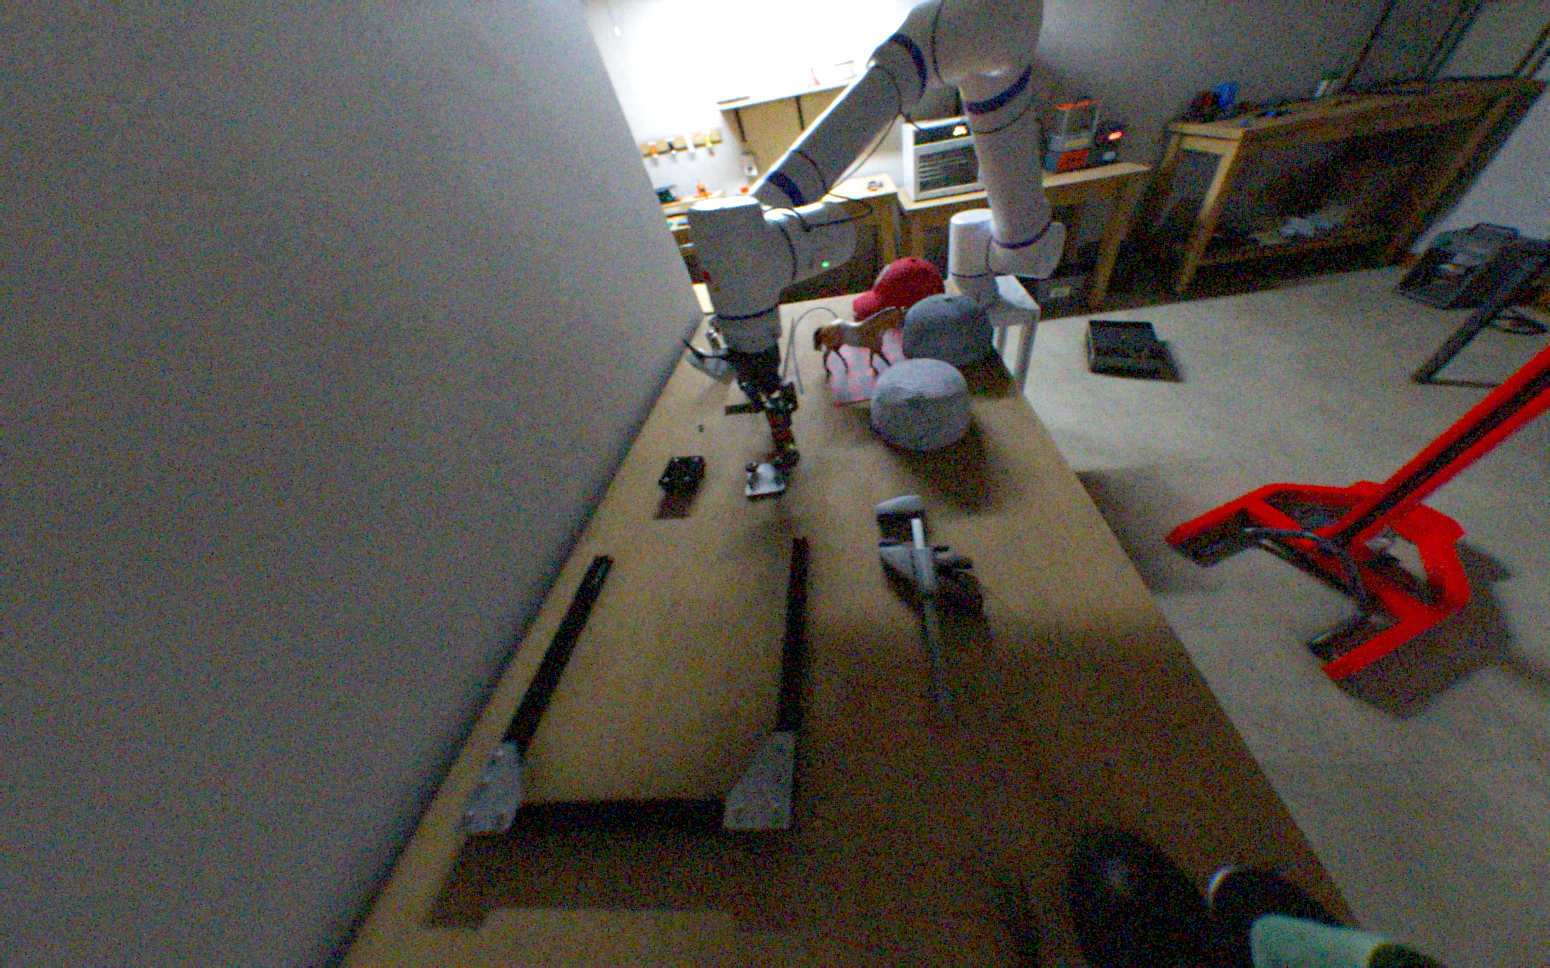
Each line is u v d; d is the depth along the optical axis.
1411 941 0.719
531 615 0.546
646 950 0.302
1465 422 0.837
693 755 0.390
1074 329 2.416
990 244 1.202
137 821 0.254
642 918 0.314
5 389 0.230
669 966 0.294
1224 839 0.300
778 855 0.329
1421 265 2.109
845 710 0.399
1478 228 1.971
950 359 0.812
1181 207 2.702
